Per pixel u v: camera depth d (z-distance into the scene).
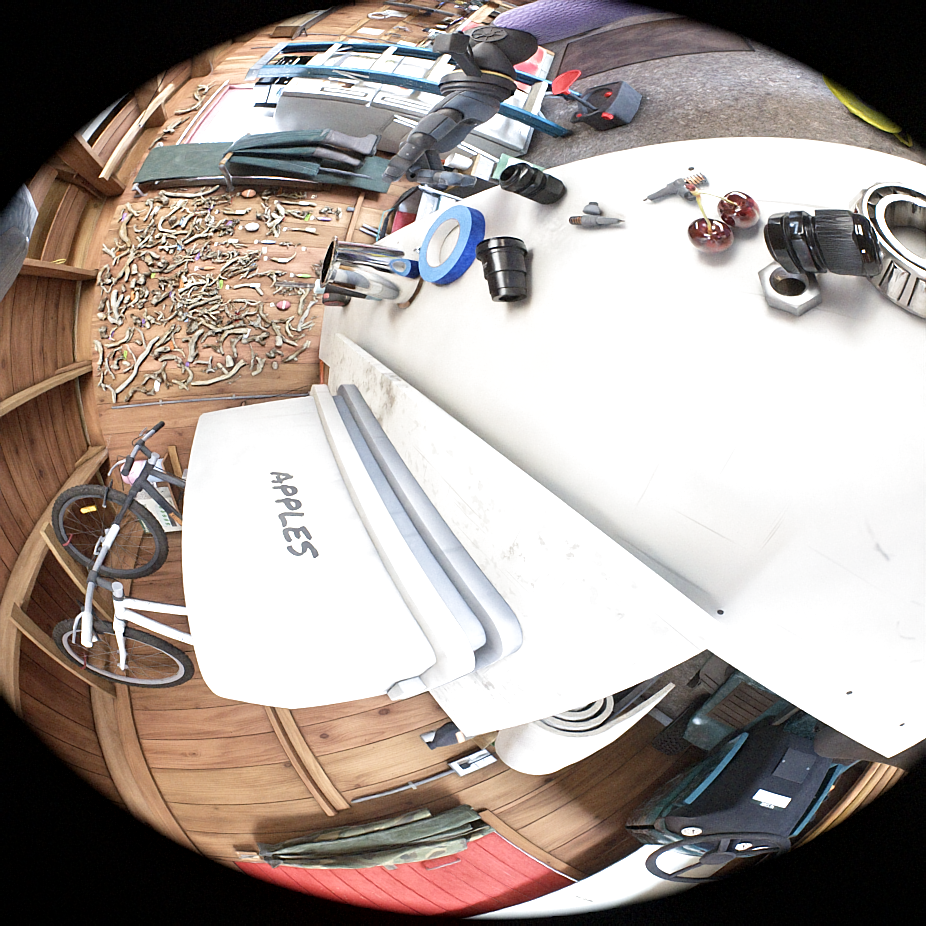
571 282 0.224
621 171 0.157
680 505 0.185
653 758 0.839
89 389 1.188
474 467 0.259
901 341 0.069
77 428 1.141
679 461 0.183
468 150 1.239
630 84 0.585
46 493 0.741
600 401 0.224
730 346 0.147
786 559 0.131
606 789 0.680
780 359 0.126
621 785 0.693
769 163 0.076
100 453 1.361
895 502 0.082
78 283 0.767
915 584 0.064
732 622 0.152
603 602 0.171
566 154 1.166
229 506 0.268
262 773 0.514
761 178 0.088
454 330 0.359
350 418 0.451
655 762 0.810
